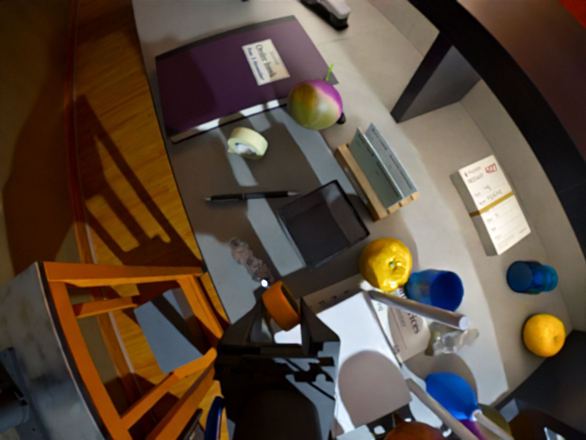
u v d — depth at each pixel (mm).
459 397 204
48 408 240
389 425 266
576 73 135
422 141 357
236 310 303
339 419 240
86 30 1603
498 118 318
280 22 386
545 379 245
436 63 232
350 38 407
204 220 328
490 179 318
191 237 1186
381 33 413
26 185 837
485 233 308
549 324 246
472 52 163
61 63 1328
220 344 144
